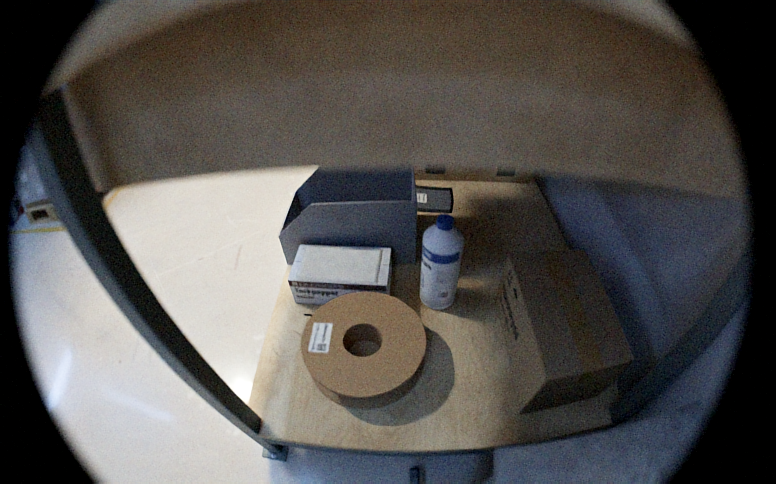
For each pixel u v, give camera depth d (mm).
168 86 200
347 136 231
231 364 868
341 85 205
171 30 169
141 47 173
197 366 401
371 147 236
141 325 307
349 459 673
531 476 259
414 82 201
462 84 199
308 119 222
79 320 946
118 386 763
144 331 316
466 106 210
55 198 187
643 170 222
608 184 739
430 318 773
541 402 542
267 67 196
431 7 166
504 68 188
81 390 717
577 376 473
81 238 218
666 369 381
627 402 479
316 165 247
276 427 580
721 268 329
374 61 193
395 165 244
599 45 163
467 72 193
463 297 813
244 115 220
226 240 1278
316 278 765
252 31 177
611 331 519
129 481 533
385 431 576
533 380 525
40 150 153
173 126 223
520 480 258
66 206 193
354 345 728
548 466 263
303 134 230
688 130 186
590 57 171
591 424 525
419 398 626
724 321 266
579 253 678
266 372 676
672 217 479
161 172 253
